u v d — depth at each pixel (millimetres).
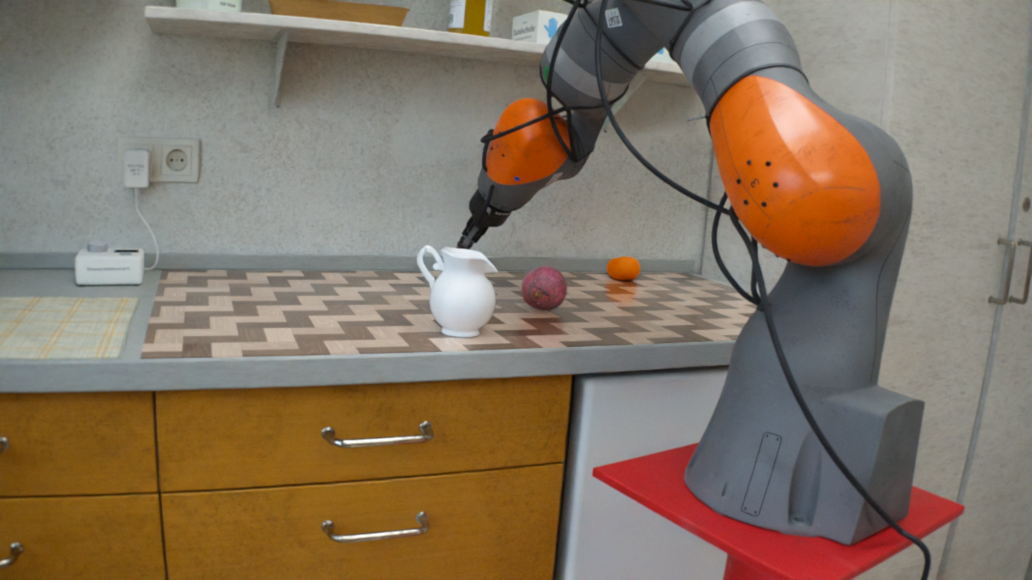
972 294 1506
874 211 752
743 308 1417
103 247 1208
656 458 978
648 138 1743
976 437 1608
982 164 1448
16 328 896
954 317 1494
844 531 761
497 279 1525
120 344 879
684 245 1835
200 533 918
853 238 761
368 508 1001
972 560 1720
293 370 904
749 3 885
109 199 1331
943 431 1553
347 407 965
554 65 1071
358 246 1533
